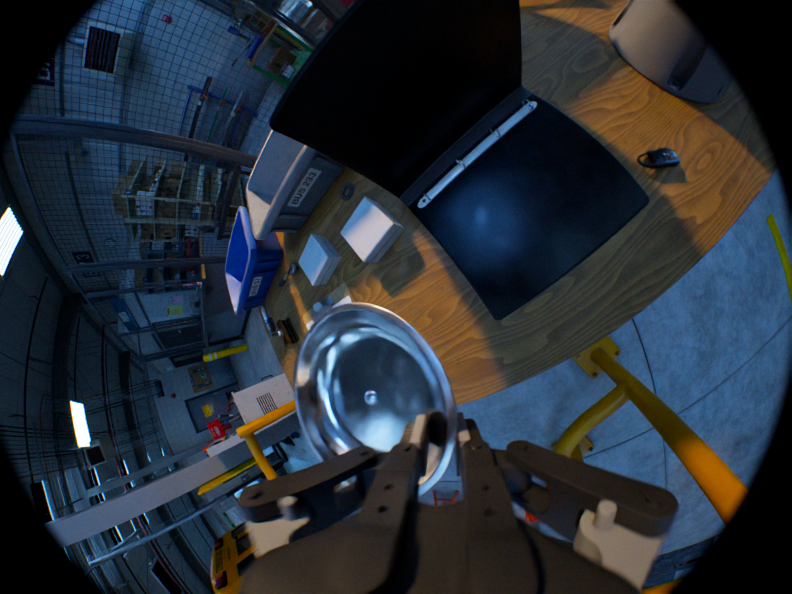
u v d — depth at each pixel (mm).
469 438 68
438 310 311
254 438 919
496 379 264
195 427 3611
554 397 772
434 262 305
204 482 818
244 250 659
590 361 637
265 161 418
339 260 420
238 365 4832
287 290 579
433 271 308
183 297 3078
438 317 312
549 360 216
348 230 344
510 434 921
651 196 99
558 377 763
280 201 345
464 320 288
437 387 105
